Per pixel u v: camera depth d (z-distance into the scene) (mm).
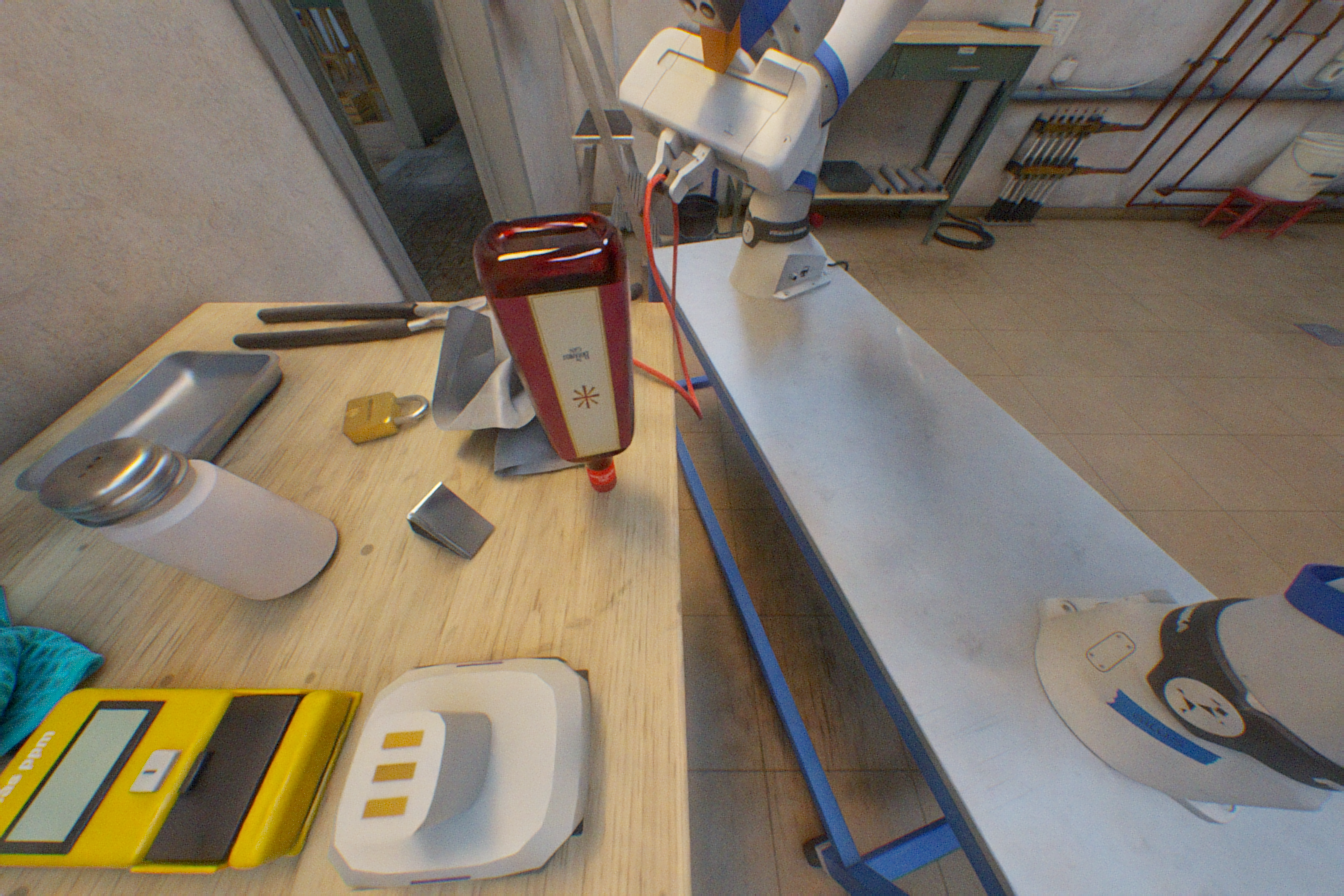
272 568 208
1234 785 279
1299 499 1259
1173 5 1797
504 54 1233
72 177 323
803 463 528
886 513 482
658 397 331
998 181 2407
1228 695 255
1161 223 2552
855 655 973
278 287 505
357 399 308
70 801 153
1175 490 1277
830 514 481
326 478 279
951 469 523
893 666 379
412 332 386
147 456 159
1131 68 1978
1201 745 278
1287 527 1196
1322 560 1131
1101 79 2014
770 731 877
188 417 313
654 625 220
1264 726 243
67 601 226
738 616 1028
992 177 2389
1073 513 483
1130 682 310
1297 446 1395
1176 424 1456
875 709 904
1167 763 302
